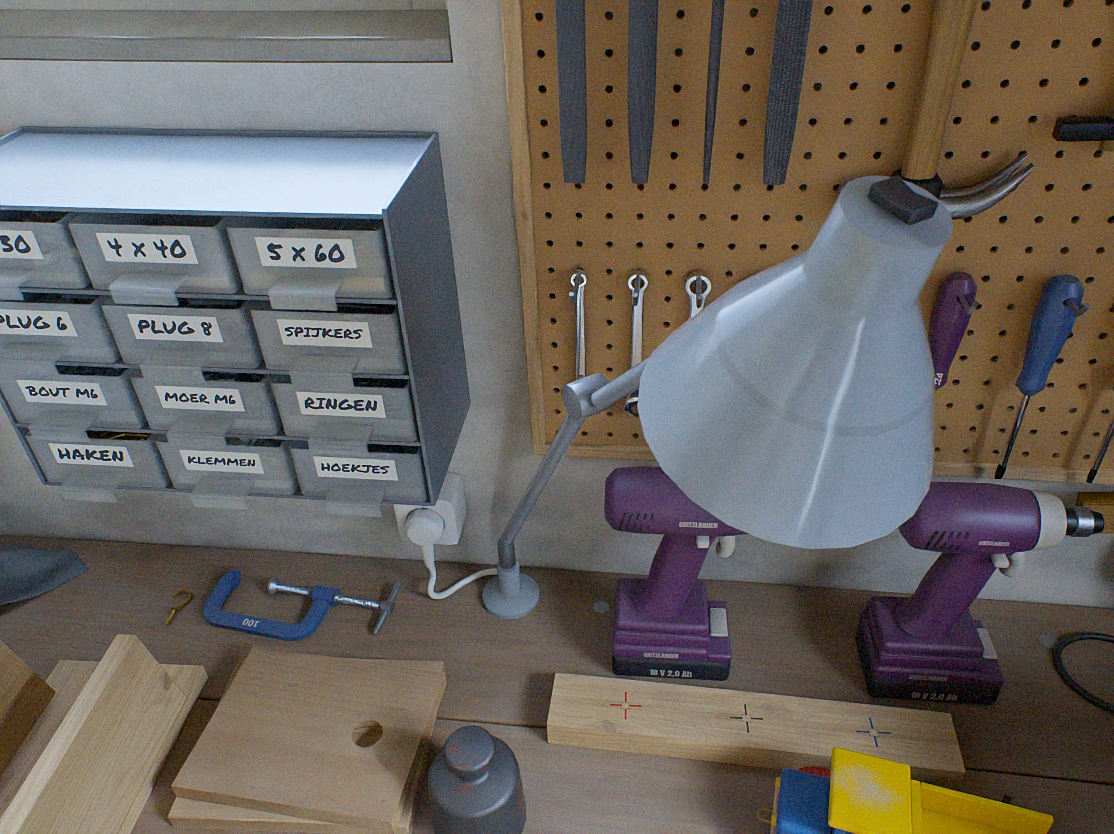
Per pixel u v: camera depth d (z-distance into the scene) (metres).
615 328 0.781
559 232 0.733
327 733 0.806
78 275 0.670
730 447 0.389
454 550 1.015
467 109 0.707
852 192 0.346
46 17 0.774
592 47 0.643
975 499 0.730
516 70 0.654
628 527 0.772
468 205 0.756
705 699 0.826
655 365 0.439
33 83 0.743
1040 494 0.738
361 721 0.814
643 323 0.775
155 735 0.812
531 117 0.679
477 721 0.853
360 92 0.710
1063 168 0.653
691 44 0.634
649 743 0.805
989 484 0.746
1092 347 0.735
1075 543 0.892
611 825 0.763
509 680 0.886
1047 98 0.626
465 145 0.725
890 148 0.659
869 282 0.342
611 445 0.860
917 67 0.624
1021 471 0.810
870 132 0.654
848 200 0.343
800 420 0.371
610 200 0.711
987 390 0.771
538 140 0.689
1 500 1.061
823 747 0.783
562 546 0.989
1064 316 0.685
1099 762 0.795
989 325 0.734
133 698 0.774
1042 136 0.642
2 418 0.980
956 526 0.727
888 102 0.640
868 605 0.867
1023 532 0.725
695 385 0.401
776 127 0.638
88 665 0.903
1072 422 0.780
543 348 0.804
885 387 0.367
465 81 0.694
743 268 0.731
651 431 0.422
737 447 0.387
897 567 0.942
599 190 0.707
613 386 0.580
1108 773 0.786
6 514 1.075
